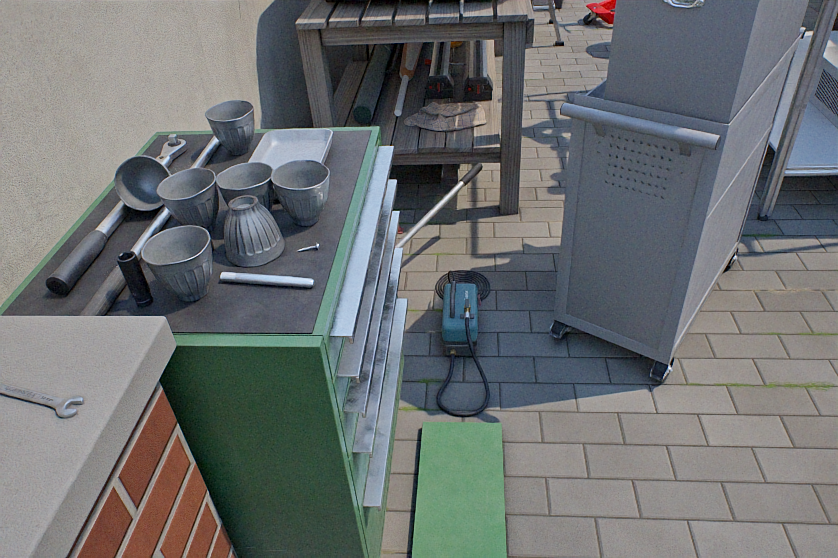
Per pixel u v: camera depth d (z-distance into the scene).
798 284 2.019
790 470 1.500
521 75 2.102
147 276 0.912
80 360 0.695
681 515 1.427
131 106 1.382
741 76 1.222
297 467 0.938
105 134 1.285
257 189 0.940
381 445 1.159
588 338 1.883
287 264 0.915
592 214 1.569
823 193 2.422
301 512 1.012
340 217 1.006
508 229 2.353
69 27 1.173
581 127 1.459
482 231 2.353
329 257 0.923
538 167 2.705
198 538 0.901
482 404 1.710
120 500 0.705
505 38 2.032
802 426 1.595
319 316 0.825
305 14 2.082
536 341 1.886
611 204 1.521
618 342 1.734
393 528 1.442
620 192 1.489
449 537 1.390
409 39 2.068
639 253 1.546
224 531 0.994
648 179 1.429
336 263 0.914
